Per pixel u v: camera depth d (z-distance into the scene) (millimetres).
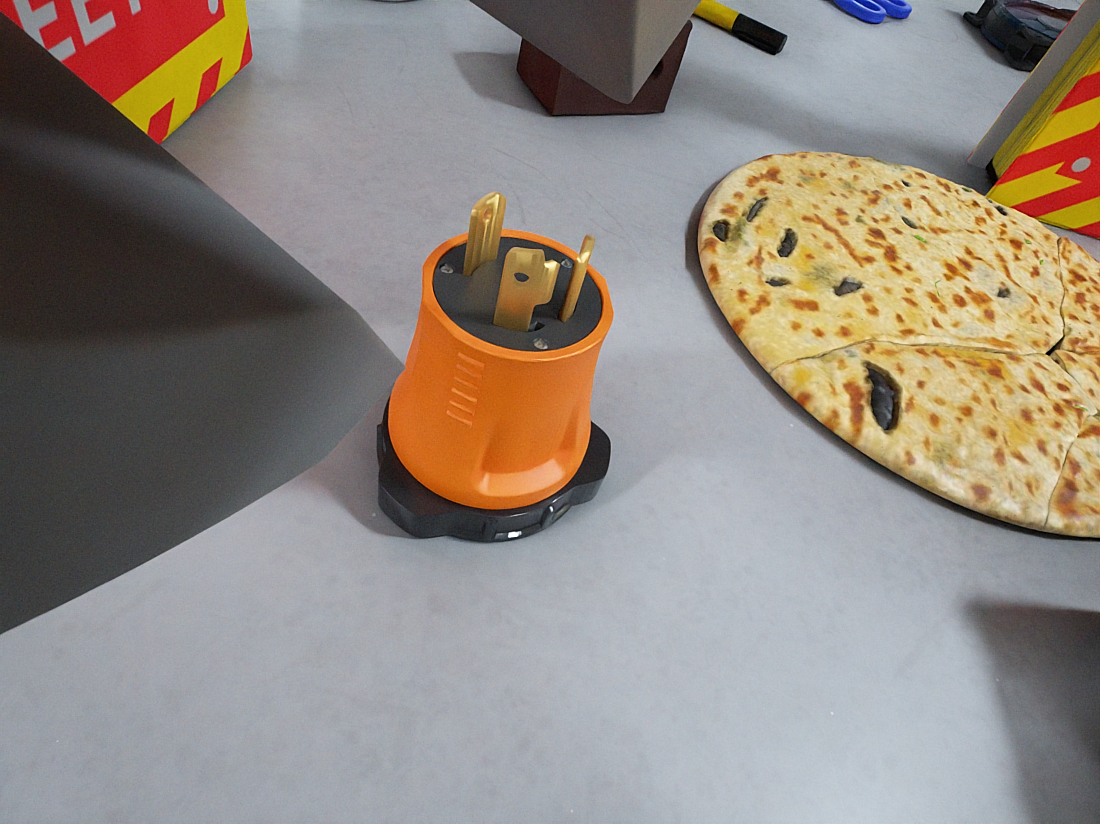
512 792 165
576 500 216
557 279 177
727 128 411
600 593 202
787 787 178
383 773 162
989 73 572
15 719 154
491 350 156
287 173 299
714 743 182
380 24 406
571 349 161
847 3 594
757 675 196
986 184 434
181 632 173
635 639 196
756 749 183
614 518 220
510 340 160
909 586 226
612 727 179
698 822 169
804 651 204
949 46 597
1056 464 262
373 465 214
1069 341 318
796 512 236
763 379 276
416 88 367
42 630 167
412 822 157
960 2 694
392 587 191
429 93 367
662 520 223
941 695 204
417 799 160
